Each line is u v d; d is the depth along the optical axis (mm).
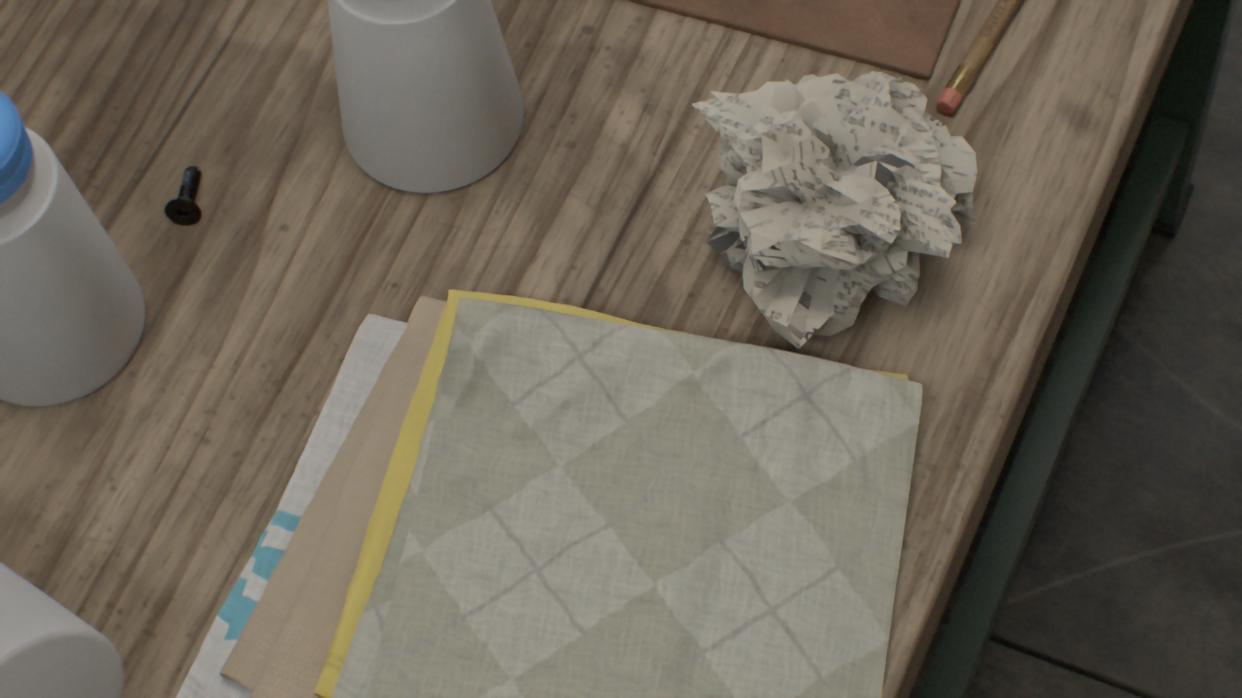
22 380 740
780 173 724
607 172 786
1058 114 788
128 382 756
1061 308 773
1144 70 796
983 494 736
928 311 753
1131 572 1642
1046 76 796
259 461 739
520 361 725
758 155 734
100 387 756
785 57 806
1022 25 807
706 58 807
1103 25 805
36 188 692
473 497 709
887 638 696
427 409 730
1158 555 1647
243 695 695
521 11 822
